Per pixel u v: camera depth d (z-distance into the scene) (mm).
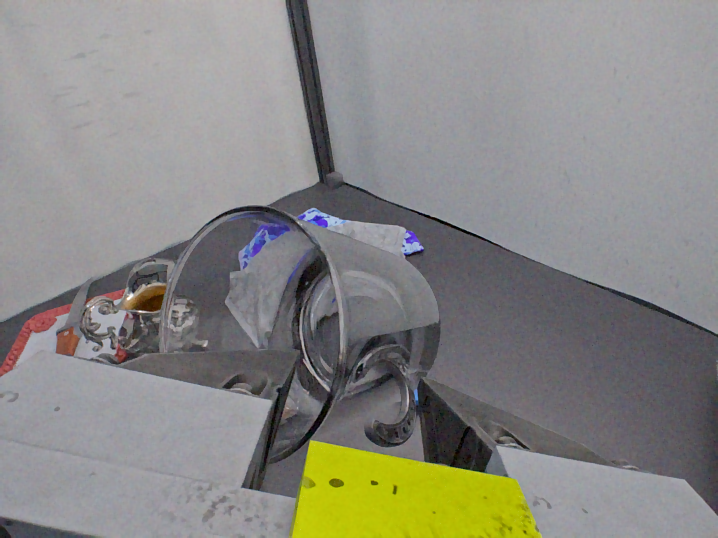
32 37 525
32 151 573
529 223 584
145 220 722
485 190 624
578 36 424
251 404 70
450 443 99
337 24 701
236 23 692
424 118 652
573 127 474
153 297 497
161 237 755
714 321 452
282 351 129
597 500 68
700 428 368
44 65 545
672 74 382
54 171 601
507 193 591
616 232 497
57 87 564
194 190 758
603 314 502
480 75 538
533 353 464
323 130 858
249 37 717
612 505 68
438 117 630
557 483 70
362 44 671
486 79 533
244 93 747
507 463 72
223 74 708
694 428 369
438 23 551
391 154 749
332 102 819
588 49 423
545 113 491
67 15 543
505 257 622
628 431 375
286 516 50
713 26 343
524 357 461
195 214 778
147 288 485
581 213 517
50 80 557
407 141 704
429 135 662
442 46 563
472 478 51
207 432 61
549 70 463
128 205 692
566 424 389
